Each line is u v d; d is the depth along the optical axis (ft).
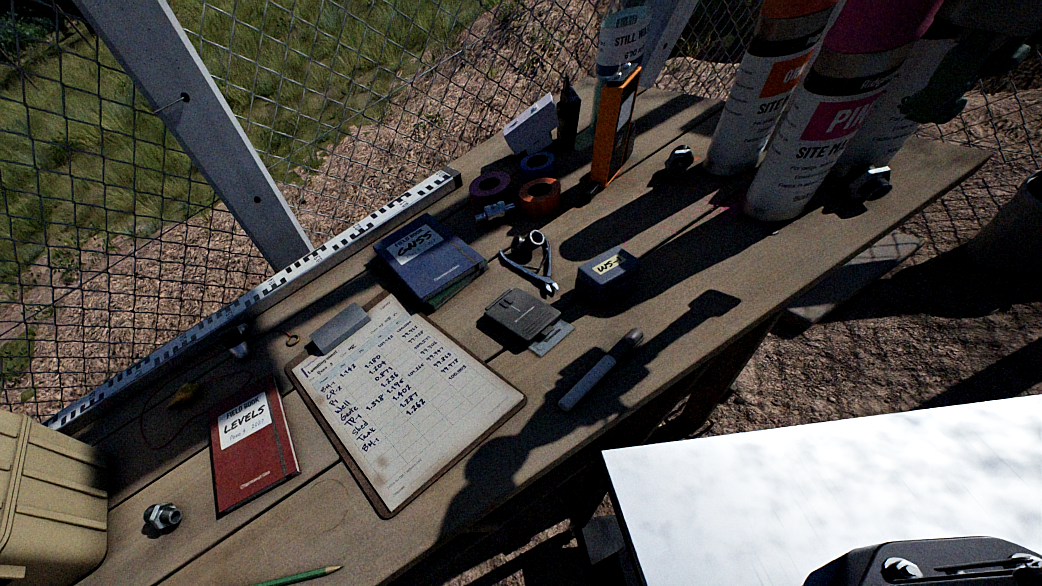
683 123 2.009
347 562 1.309
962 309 3.386
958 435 1.419
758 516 1.472
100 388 2.209
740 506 1.506
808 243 1.420
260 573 1.385
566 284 1.668
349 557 1.316
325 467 1.548
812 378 3.459
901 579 1.056
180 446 1.866
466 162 2.462
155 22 1.844
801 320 3.625
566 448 1.288
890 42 1.030
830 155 1.285
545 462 1.285
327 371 1.807
